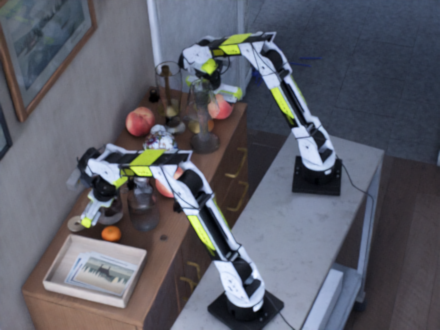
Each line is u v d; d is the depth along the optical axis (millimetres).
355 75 3906
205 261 2434
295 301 1934
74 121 2120
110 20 2216
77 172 1983
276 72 2060
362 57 4014
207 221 1808
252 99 3800
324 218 2133
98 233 2136
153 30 2519
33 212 1995
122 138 2423
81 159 1936
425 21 4229
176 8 2720
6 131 1761
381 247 3080
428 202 3246
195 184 1725
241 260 1831
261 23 4288
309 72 3941
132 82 2461
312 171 2177
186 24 2853
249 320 1881
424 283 2942
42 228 2061
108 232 2088
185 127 2448
